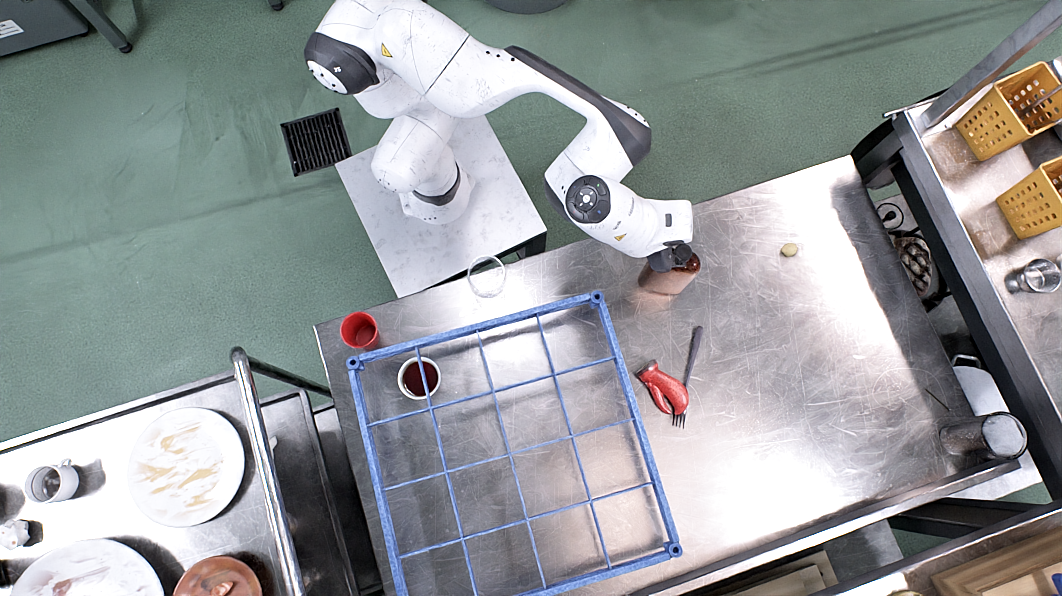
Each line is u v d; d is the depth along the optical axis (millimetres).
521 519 1243
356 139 2266
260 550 1152
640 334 1389
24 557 1145
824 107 2313
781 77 2338
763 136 2285
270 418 1528
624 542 1294
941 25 2394
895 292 1416
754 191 1466
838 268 1427
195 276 2150
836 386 1368
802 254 1433
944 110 1243
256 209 2205
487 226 1648
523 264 1421
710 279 1418
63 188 2214
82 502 1167
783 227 1447
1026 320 1220
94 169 2231
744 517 1307
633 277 1417
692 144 2275
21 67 2316
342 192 2222
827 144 2281
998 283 1236
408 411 1348
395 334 1384
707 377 1370
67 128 2265
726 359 1379
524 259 1424
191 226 2189
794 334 1393
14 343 2093
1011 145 1214
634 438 1340
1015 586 994
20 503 1165
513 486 1316
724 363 1377
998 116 1204
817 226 1448
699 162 2260
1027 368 1216
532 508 1307
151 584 1106
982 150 1294
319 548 1464
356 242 2182
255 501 1171
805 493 1319
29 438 1177
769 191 1466
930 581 1114
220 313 2123
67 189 2214
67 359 2083
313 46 971
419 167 1294
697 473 1326
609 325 1296
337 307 2131
